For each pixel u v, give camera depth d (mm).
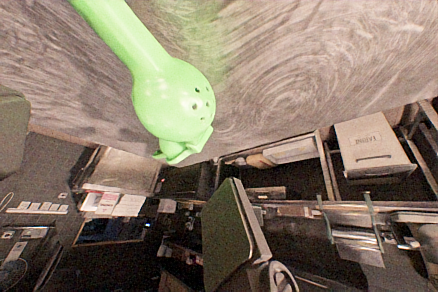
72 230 2417
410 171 992
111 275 2648
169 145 144
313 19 78
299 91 123
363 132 1140
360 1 70
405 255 1164
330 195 1129
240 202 59
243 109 151
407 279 1117
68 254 2329
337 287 1113
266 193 1479
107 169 1573
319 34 84
